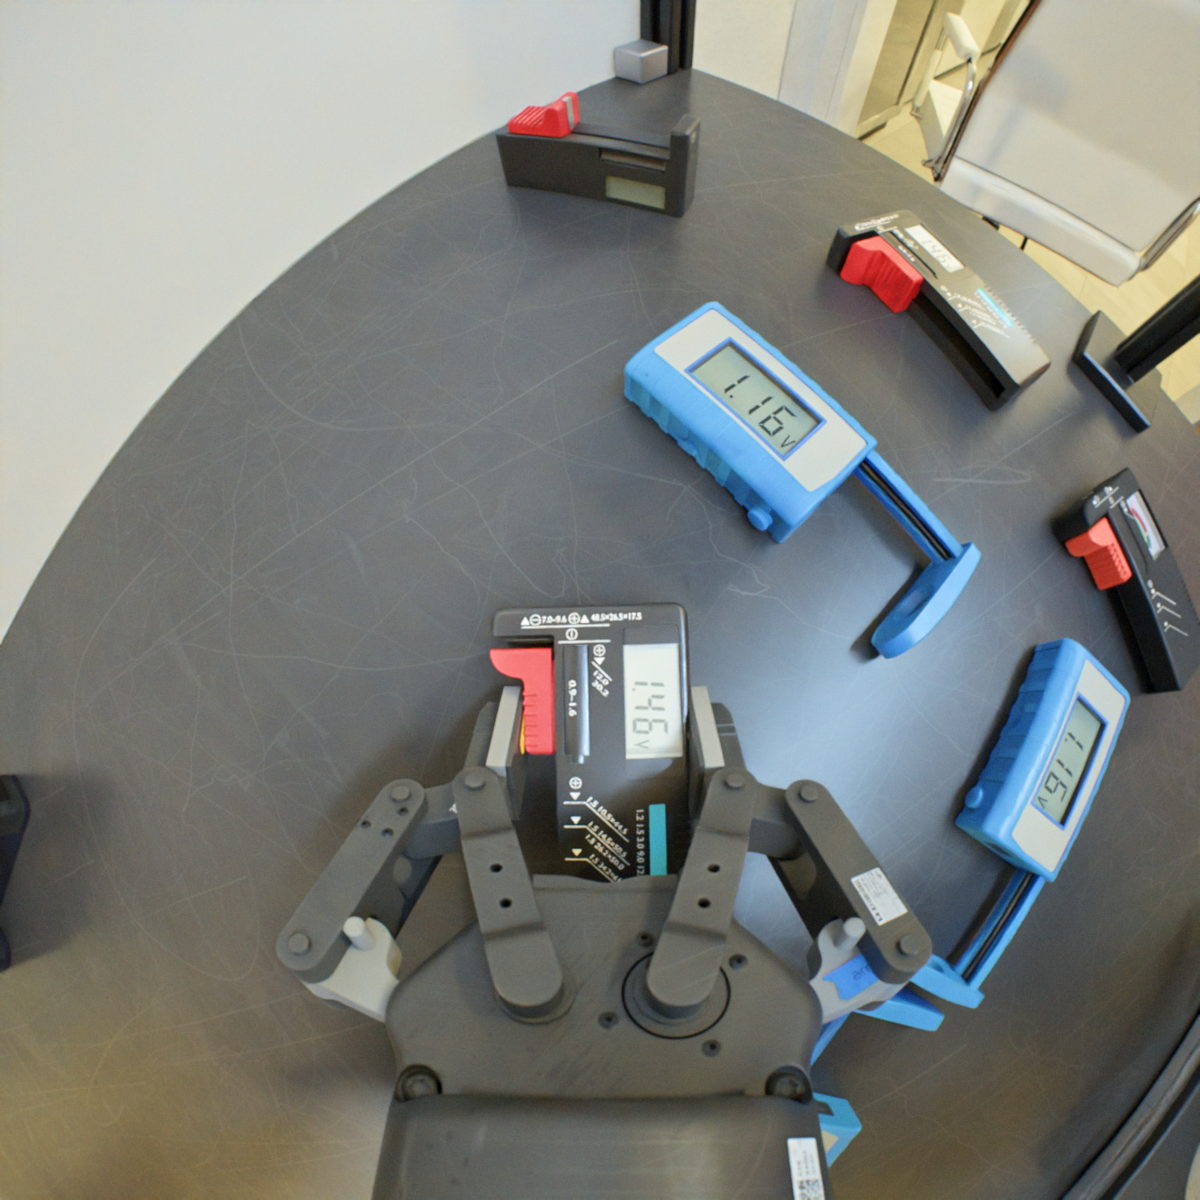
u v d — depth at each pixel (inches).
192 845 7.01
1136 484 6.40
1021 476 7.53
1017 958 5.81
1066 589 7.07
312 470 8.25
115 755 7.41
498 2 6.91
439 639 7.52
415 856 5.03
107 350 7.12
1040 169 21.72
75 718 7.62
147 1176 5.21
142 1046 6.04
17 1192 4.79
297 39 5.26
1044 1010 5.46
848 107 28.00
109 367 7.41
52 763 7.44
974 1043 5.51
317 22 5.21
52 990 6.27
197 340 8.93
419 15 6.26
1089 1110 4.71
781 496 6.74
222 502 8.28
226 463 8.46
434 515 7.91
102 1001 6.26
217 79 4.92
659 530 7.66
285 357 8.88
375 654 7.53
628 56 9.74
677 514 7.70
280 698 7.47
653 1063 2.71
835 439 6.80
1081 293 44.57
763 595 7.39
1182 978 5.08
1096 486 7.25
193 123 5.25
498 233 9.17
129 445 8.88
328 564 7.87
